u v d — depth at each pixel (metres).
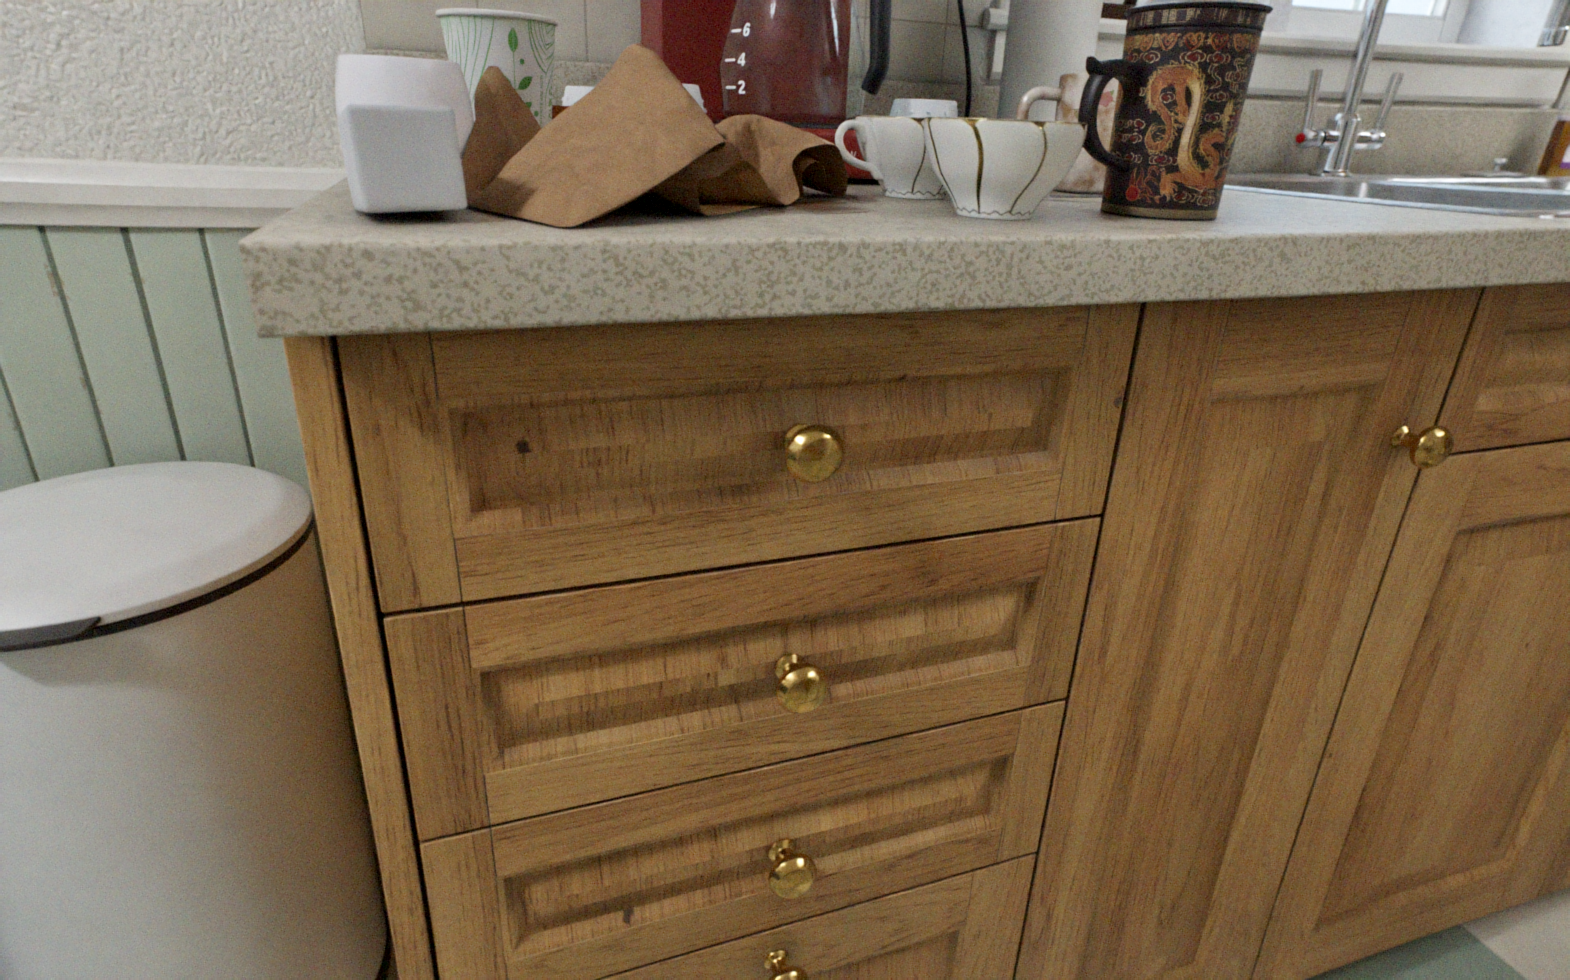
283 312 0.339
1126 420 0.562
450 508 0.431
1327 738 0.791
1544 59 1.355
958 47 1.045
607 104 0.461
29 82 0.781
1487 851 0.981
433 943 0.547
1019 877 0.704
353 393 0.396
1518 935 1.132
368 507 0.417
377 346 0.392
